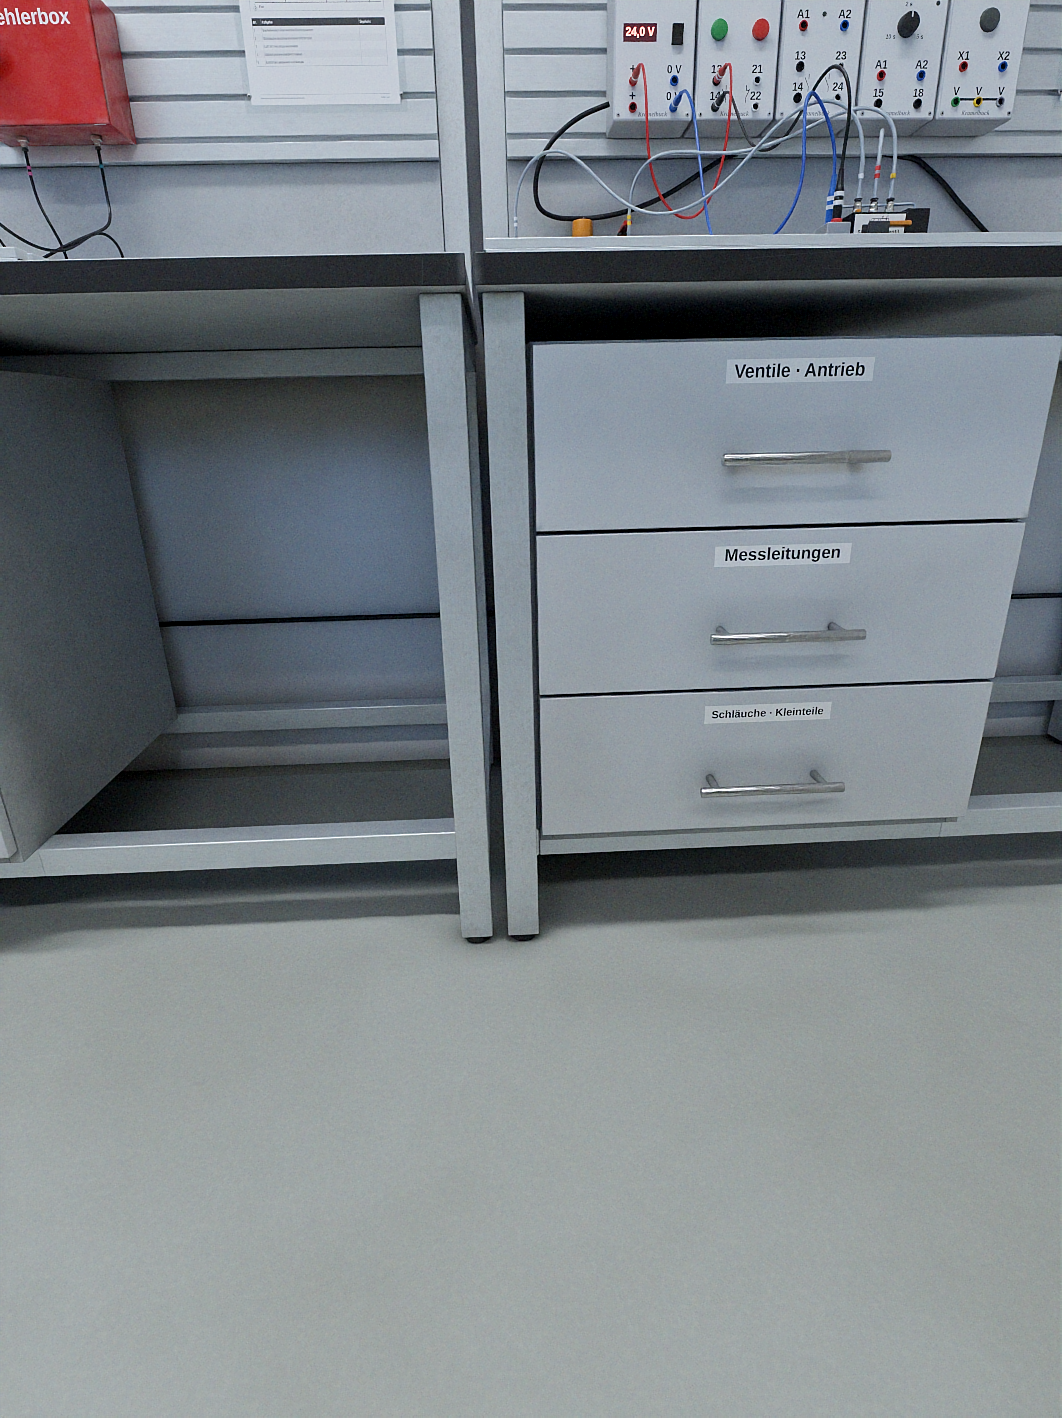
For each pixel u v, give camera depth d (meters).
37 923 1.045
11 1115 0.751
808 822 0.942
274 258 0.670
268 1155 0.704
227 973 0.941
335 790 1.407
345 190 1.121
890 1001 0.872
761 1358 0.543
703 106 1.033
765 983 0.904
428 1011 0.874
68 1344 0.560
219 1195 0.668
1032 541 1.428
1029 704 1.549
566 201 1.140
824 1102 0.745
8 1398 0.529
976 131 1.098
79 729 1.064
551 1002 0.883
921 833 1.013
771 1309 0.573
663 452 0.777
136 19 1.026
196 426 1.288
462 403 0.749
